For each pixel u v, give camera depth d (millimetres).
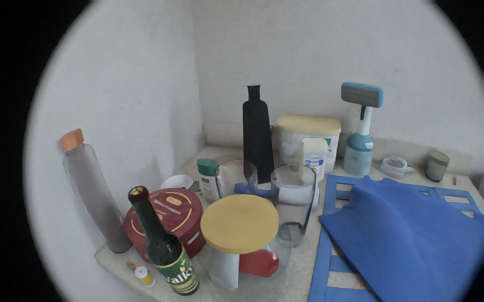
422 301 245
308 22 558
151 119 581
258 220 286
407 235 364
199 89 797
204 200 582
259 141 577
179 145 738
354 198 485
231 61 703
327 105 689
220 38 665
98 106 386
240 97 768
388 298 276
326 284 340
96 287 376
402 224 388
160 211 428
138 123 532
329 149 616
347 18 511
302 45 607
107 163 442
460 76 444
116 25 354
